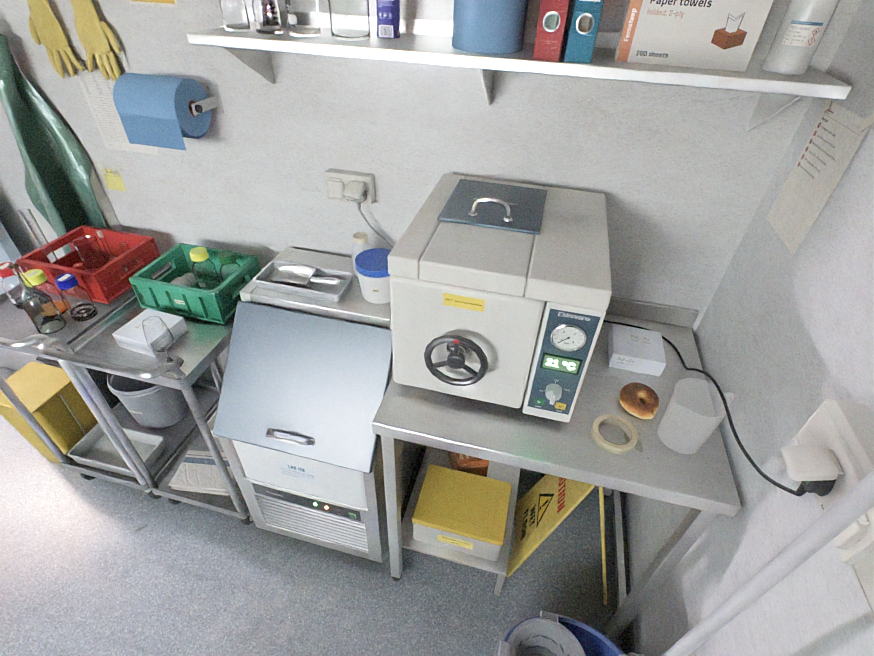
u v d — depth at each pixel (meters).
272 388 1.321
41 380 1.794
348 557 1.714
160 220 1.682
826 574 0.707
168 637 1.499
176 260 1.571
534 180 1.255
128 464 1.645
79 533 1.751
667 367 1.252
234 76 1.287
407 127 1.253
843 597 0.667
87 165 1.577
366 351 1.278
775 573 0.618
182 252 1.594
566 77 1.089
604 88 1.083
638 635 1.410
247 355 1.338
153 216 1.679
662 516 1.397
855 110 0.845
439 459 1.823
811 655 0.707
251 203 1.535
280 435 1.312
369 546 1.585
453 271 0.886
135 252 1.554
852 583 0.656
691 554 1.163
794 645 0.746
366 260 1.290
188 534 1.762
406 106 1.220
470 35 0.913
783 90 0.811
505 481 1.757
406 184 1.355
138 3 1.230
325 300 1.339
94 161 1.593
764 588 0.641
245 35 1.007
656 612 1.309
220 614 1.555
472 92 1.160
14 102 1.403
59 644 1.475
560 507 1.448
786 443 0.865
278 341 1.323
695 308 1.366
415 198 1.376
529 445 1.038
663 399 1.160
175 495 1.699
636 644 1.413
